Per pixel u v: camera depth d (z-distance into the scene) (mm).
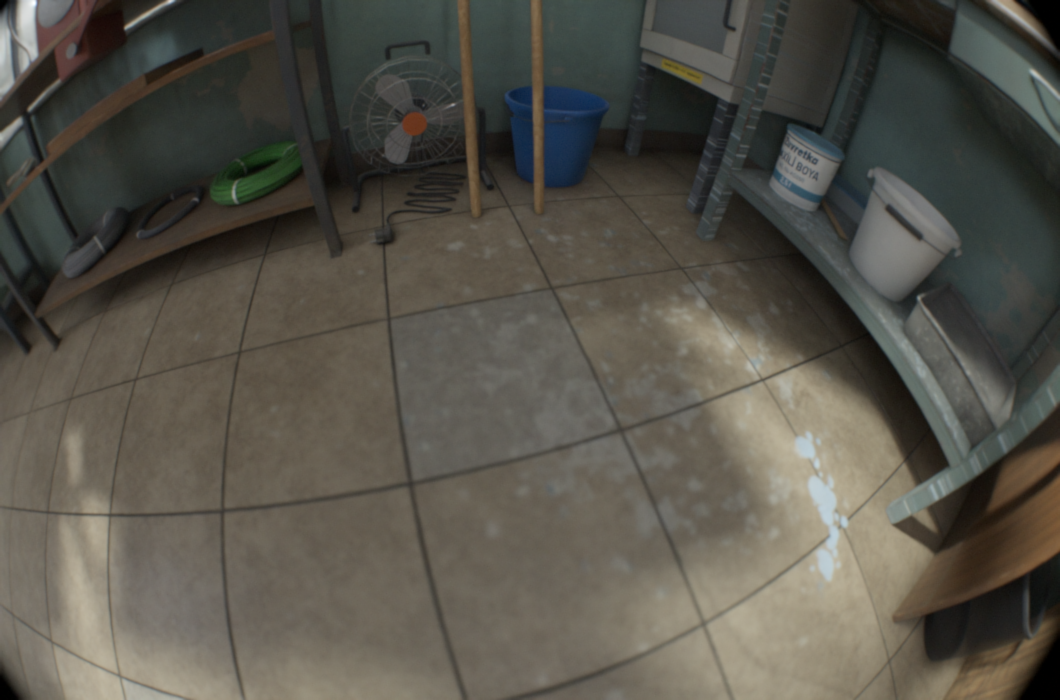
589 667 366
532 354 678
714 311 773
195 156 824
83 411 501
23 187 264
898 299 508
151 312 710
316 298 748
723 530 482
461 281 789
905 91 498
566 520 498
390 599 414
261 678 302
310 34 714
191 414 551
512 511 505
